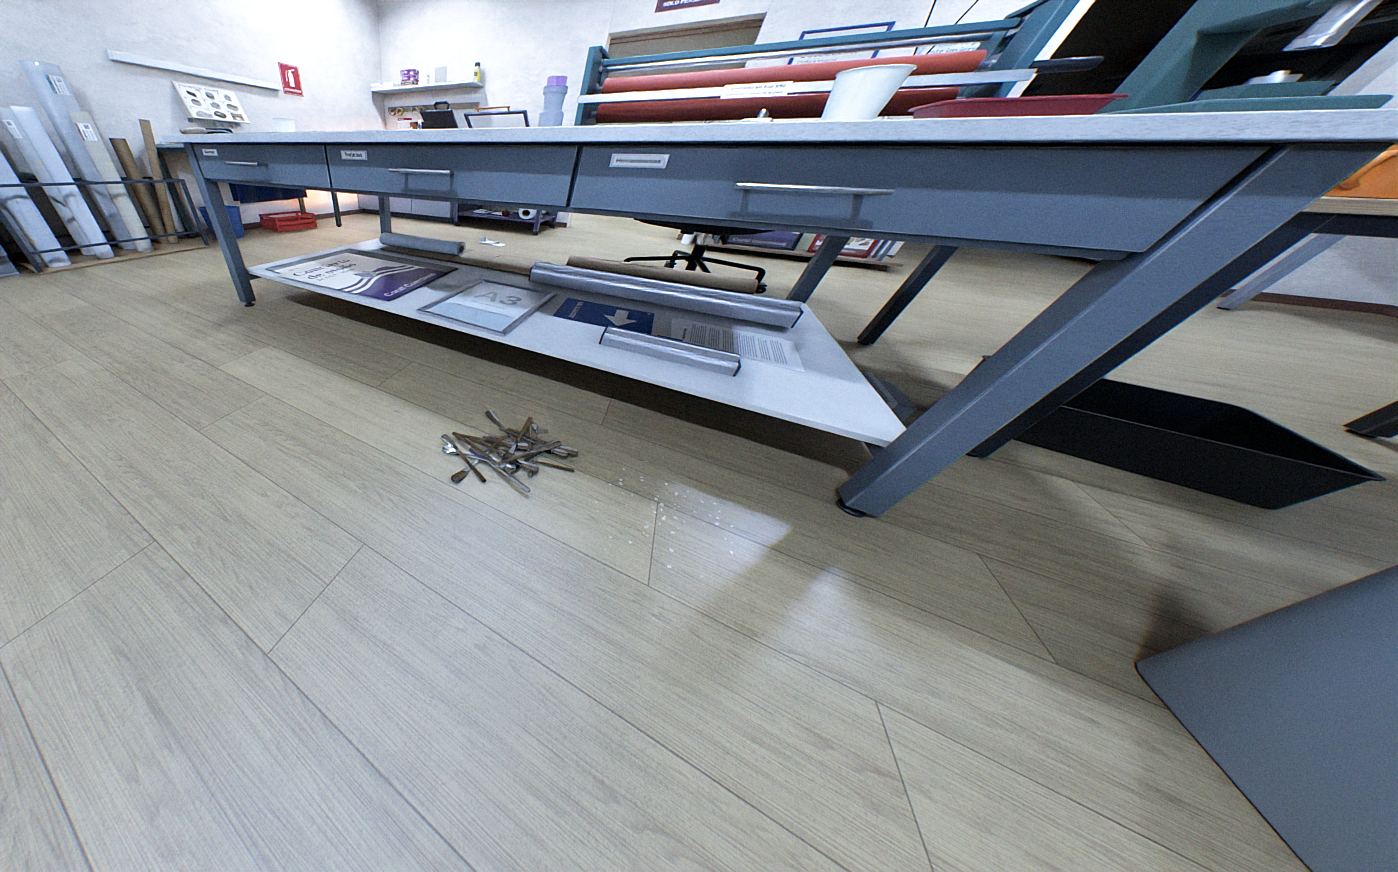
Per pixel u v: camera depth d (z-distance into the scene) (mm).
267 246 2746
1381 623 365
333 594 570
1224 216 376
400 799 389
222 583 581
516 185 743
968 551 659
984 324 1651
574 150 658
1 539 638
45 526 662
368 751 420
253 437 883
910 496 767
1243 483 757
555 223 3899
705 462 842
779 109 824
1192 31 422
